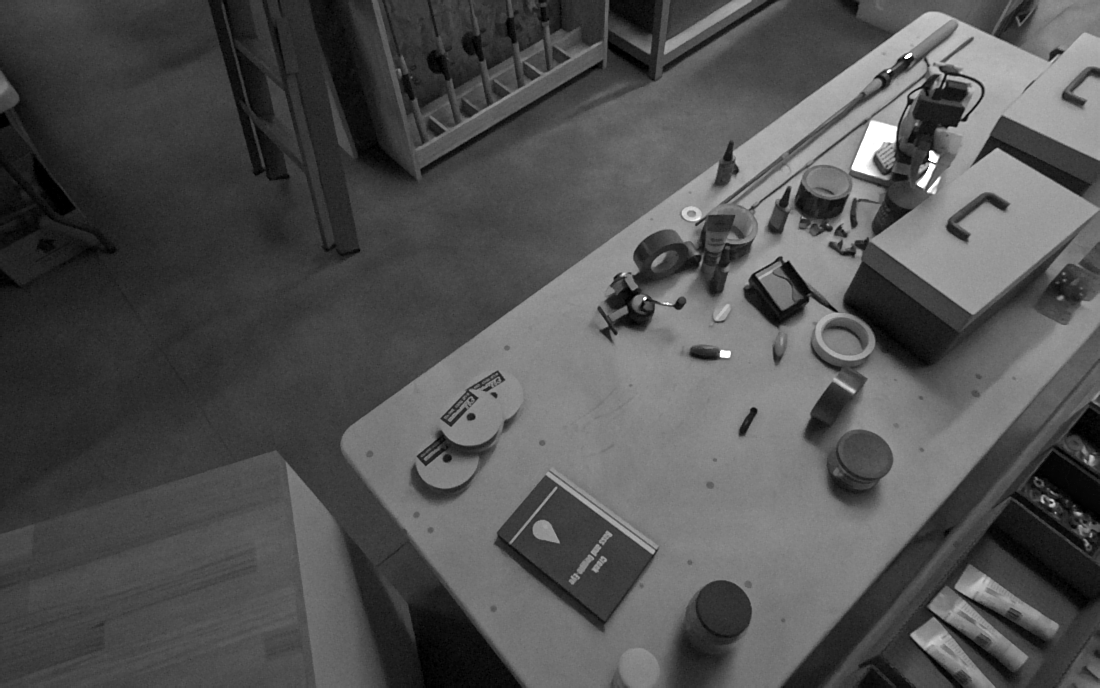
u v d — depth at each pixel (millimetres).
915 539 1820
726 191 1508
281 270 2406
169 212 2580
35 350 2266
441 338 2225
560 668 1011
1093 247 1319
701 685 991
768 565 1077
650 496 1145
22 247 2335
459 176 2619
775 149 1572
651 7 2788
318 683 884
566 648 1025
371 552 1862
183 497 976
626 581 1054
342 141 2678
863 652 1006
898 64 1673
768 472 1159
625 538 1089
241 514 959
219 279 2396
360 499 1944
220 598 899
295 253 2445
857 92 1665
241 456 2030
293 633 872
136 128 2848
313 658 894
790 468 1161
